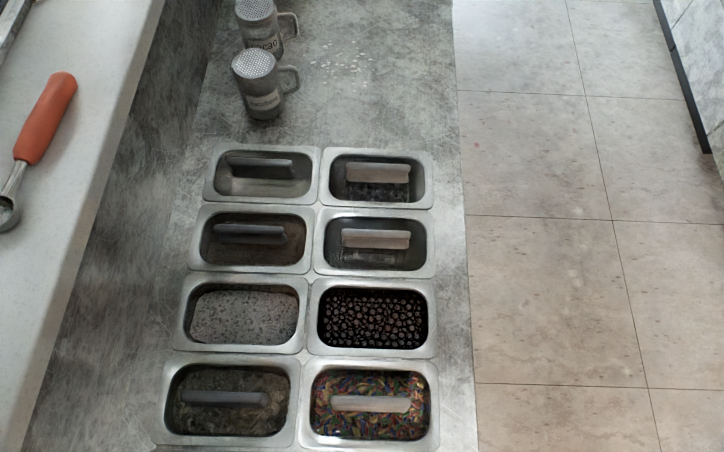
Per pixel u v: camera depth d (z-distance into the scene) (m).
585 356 1.519
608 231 1.719
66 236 0.444
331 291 0.664
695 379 1.500
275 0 0.898
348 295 0.676
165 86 0.660
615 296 1.611
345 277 0.662
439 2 0.912
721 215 1.766
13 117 0.501
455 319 0.642
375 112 0.791
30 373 0.397
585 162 1.848
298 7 0.892
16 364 0.393
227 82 0.807
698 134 1.913
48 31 0.556
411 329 0.652
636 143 1.897
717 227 1.743
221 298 0.665
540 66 2.060
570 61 2.079
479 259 1.652
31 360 0.398
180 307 0.632
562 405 1.451
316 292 0.648
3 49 0.531
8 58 0.536
